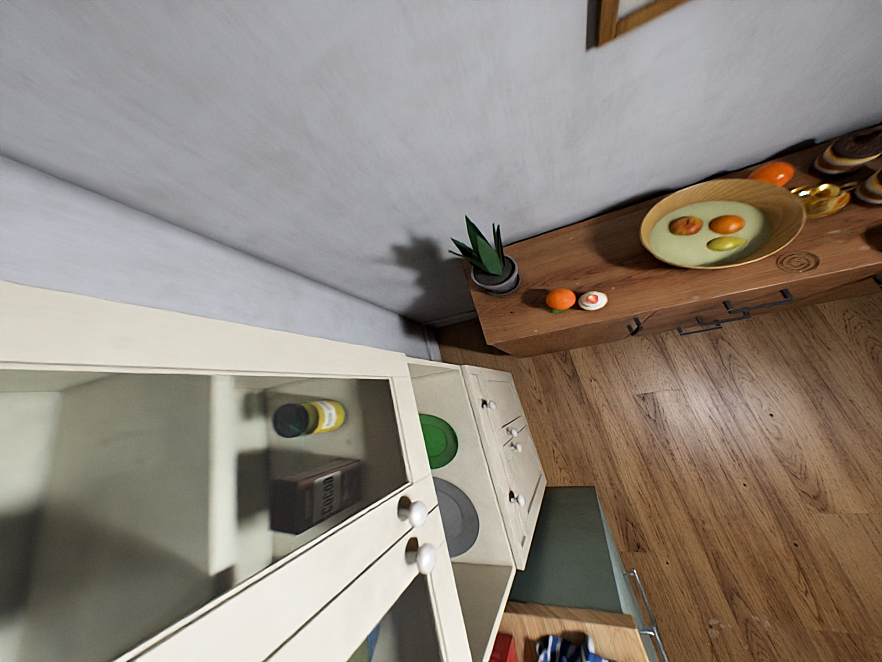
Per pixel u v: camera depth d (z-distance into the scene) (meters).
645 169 0.722
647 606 0.955
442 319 1.746
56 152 0.482
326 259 0.922
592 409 1.461
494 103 0.505
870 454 1.078
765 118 0.620
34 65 0.372
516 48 0.429
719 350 1.311
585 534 0.957
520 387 1.620
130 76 0.397
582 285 0.845
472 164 0.630
